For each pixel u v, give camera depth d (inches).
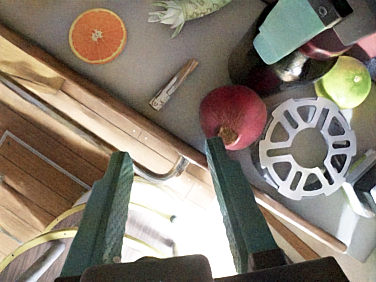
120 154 6.29
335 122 11.74
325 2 3.29
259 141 10.63
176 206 40.14
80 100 46.53
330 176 11.74
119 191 5.18
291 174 10.70
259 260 3.17
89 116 46.63
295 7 4.06
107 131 46.82
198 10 11.26
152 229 29.89
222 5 11.60
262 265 3.09
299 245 19.25
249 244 3.45
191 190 47.68
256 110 9.57
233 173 5.00
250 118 9.39
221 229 48.01
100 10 11.68
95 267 2.12
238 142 9.57
